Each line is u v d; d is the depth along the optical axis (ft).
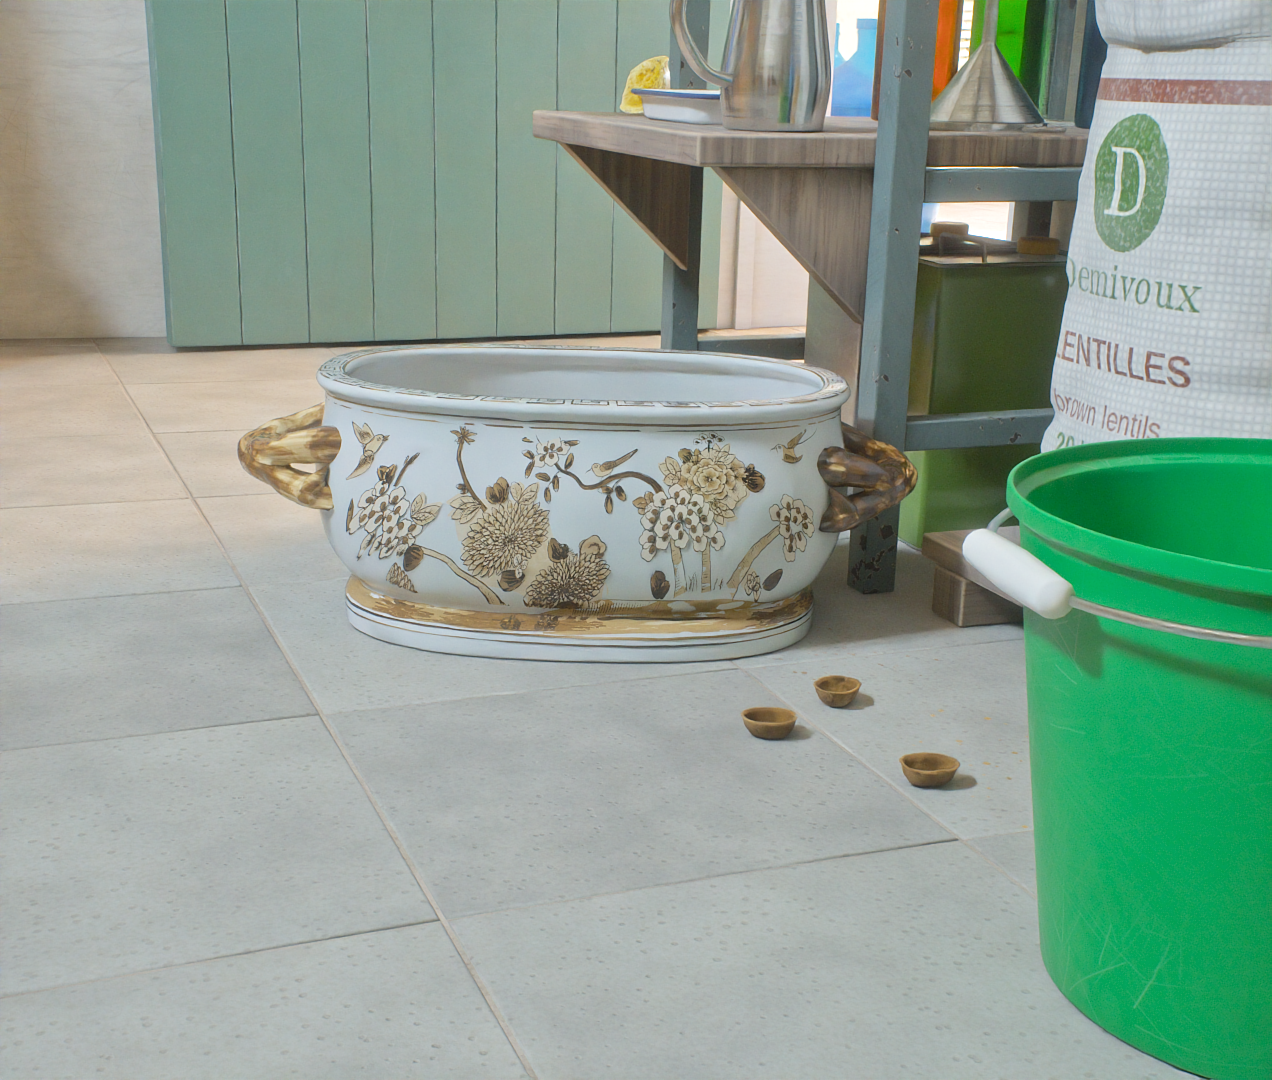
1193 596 2.317
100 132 8.159
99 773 3.466
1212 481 3.032
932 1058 2.570
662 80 5.318
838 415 4.278
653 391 4.779
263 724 3.729
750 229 9.291
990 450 5.197
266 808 3.324
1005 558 2.525
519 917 2.934
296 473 4.246
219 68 7.844
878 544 4.743
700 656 4.182
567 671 4.101
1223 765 2.371
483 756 3.593
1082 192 4.243
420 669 4.084
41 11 7.954
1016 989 2.768
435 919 2.923
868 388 4.657
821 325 5.696
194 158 7.889
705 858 3.168
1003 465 5.225
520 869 3.104
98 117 8.140
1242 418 3.897
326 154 8.133
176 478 5.786
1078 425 4.247
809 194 4.525
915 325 5.148
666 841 3.231
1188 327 3.922
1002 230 15.457
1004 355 5.129
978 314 5.065
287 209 8.117
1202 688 2.351
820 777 3.542
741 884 3.074
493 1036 2.585
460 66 8.303
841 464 4.177
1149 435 4.027
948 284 5.009
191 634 4.279
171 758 3.544
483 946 2.837
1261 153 3.768
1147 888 2.507
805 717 3.875
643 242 8.935
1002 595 4.331
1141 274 4.019
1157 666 2.385
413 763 3.549
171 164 7.854
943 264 4.989
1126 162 4.035
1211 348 3.897
